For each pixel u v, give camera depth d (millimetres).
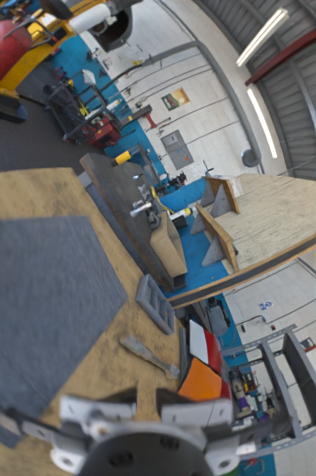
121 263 418
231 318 3199
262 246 576
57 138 1739
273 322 2538
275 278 3346
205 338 560
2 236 150
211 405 61
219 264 637
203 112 2927
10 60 425
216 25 1656
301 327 2081
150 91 2772
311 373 431
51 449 64
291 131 2529
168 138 3228
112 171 527
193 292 602
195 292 602
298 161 2850
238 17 1148
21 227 182
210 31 1818
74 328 195
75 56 2248
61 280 215
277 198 806
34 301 160
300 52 942
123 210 469
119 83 2685
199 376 381
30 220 201
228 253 537
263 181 1142
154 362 306
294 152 2796
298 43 719
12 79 813
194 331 569
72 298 219
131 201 585
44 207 242
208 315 984
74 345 180
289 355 777
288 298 2726
